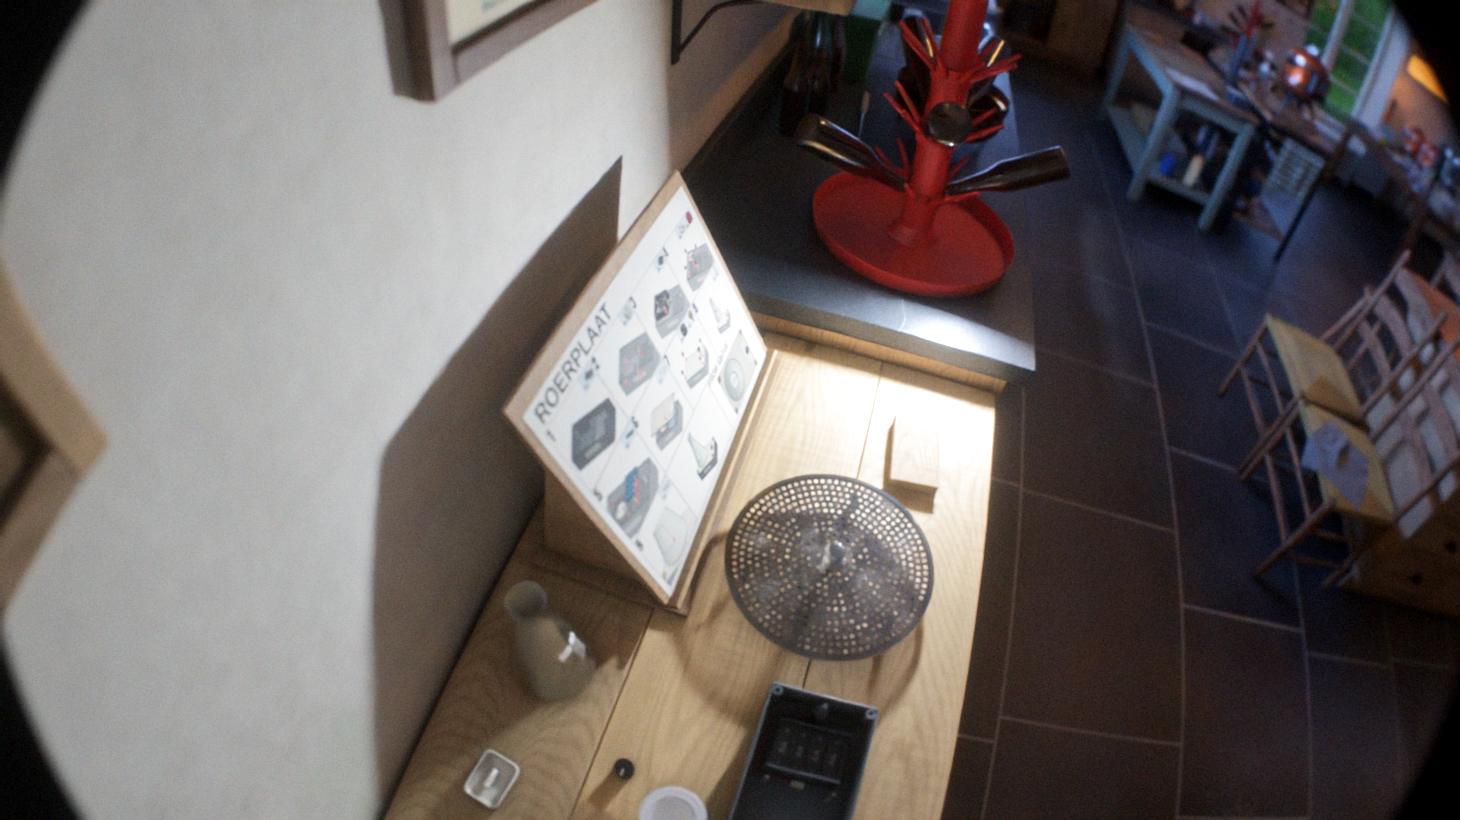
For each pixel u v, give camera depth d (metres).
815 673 0.761
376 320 0.476
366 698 0.559
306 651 0.458
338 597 0.497
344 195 0.397
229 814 0.355
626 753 0.683
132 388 0.258
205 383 0.316
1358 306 2.087
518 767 0.651
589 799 0.644
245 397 0.354
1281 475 2.110
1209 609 1.733
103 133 0.193
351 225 0.415
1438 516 1.315
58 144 0.168
